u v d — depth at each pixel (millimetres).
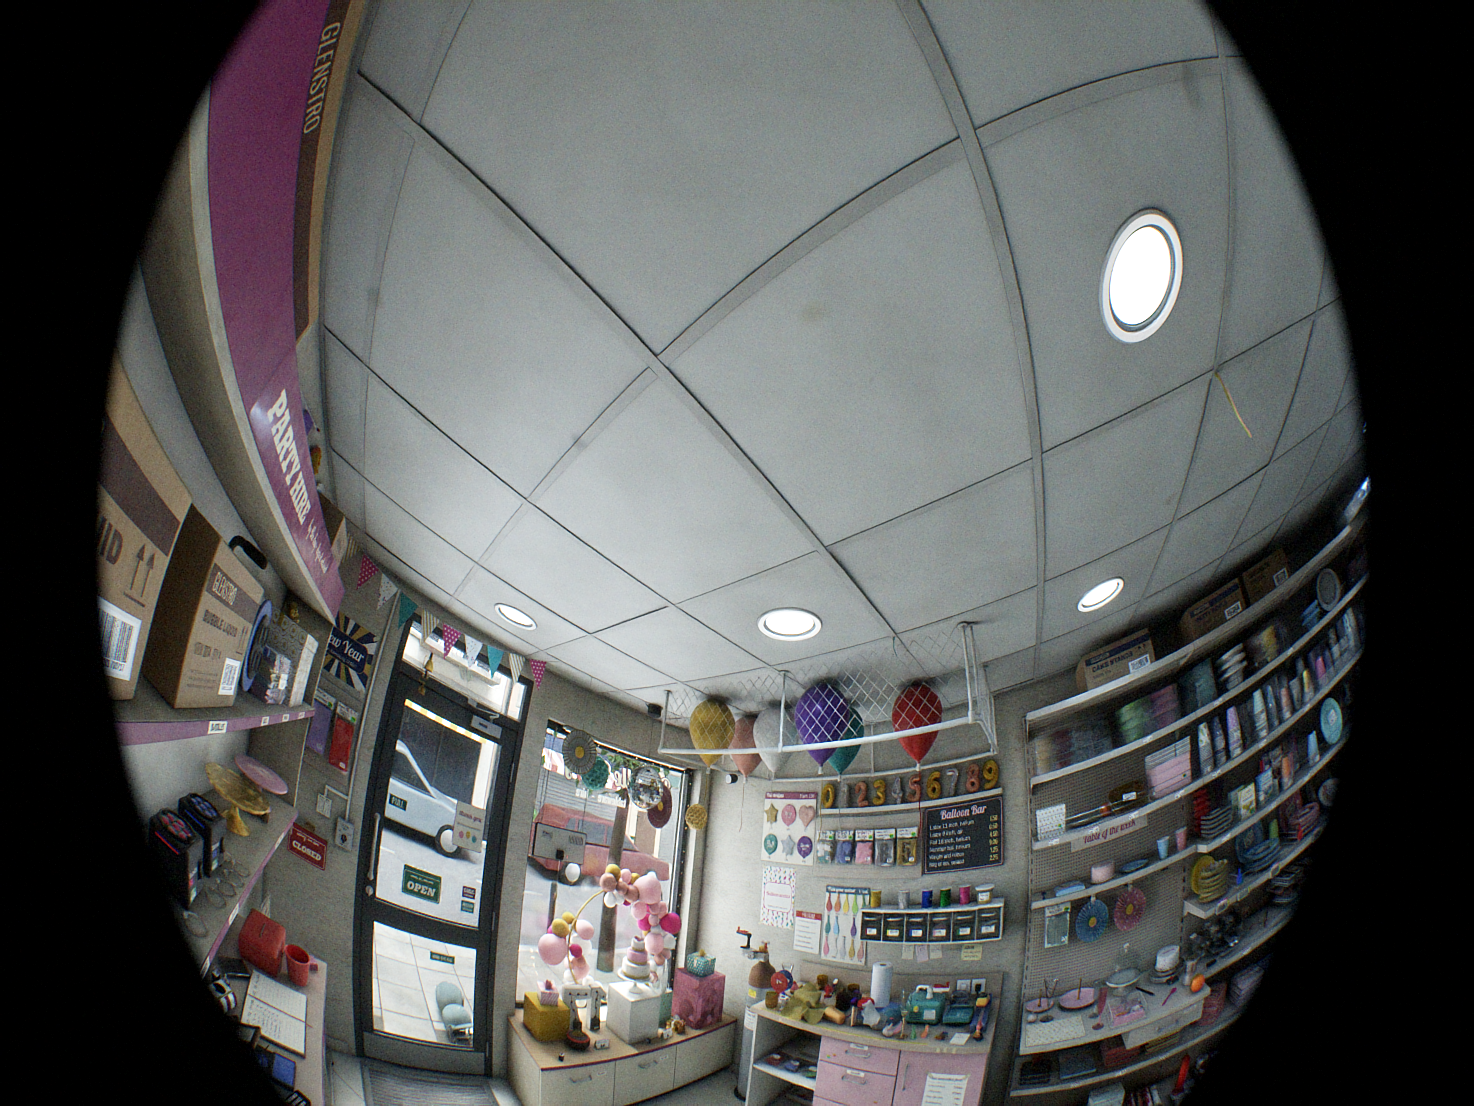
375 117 269
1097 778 1293
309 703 775
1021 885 1389
